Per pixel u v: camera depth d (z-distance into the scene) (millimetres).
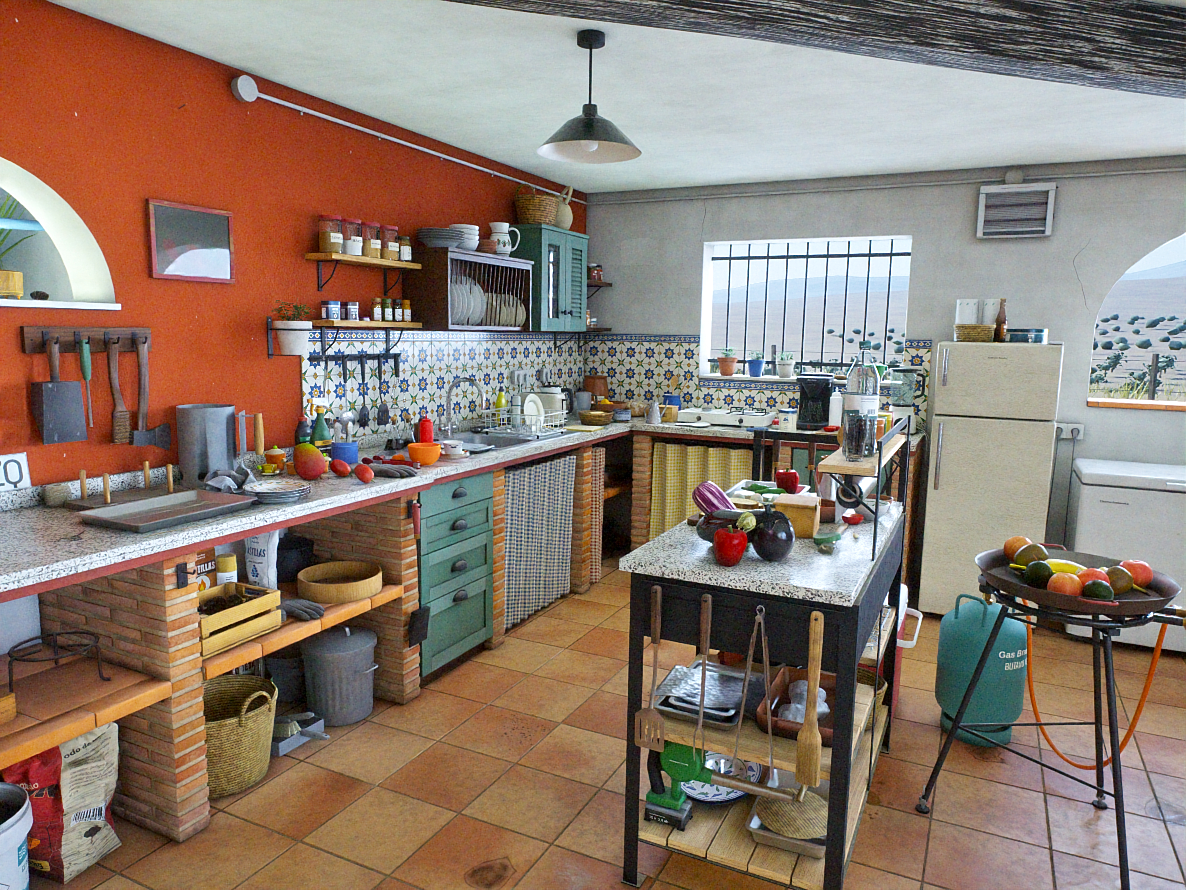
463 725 3020
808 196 4864
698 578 1953
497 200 4539
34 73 2349
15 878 1971
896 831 2421
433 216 4039
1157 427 4229
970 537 4098
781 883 1982
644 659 3660
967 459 4062
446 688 3328
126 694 2140
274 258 3177
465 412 4405
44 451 2456
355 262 3436
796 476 2844
